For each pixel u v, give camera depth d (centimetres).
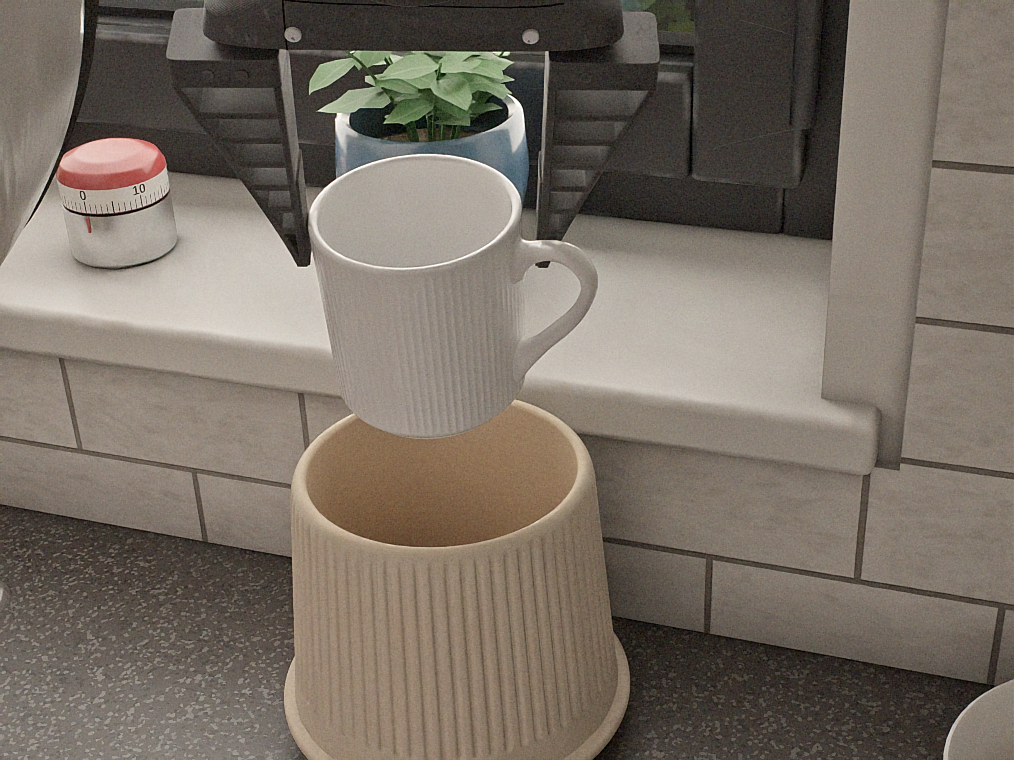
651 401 74.8
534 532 65.5
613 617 83.9
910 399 71.6
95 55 96.3
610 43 52.1
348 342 60.9
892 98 65.7
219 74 52.9
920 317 69.4
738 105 84.2
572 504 67.1
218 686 80.2
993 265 67.1
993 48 62.6
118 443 89.6
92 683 80.8
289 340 81.0
